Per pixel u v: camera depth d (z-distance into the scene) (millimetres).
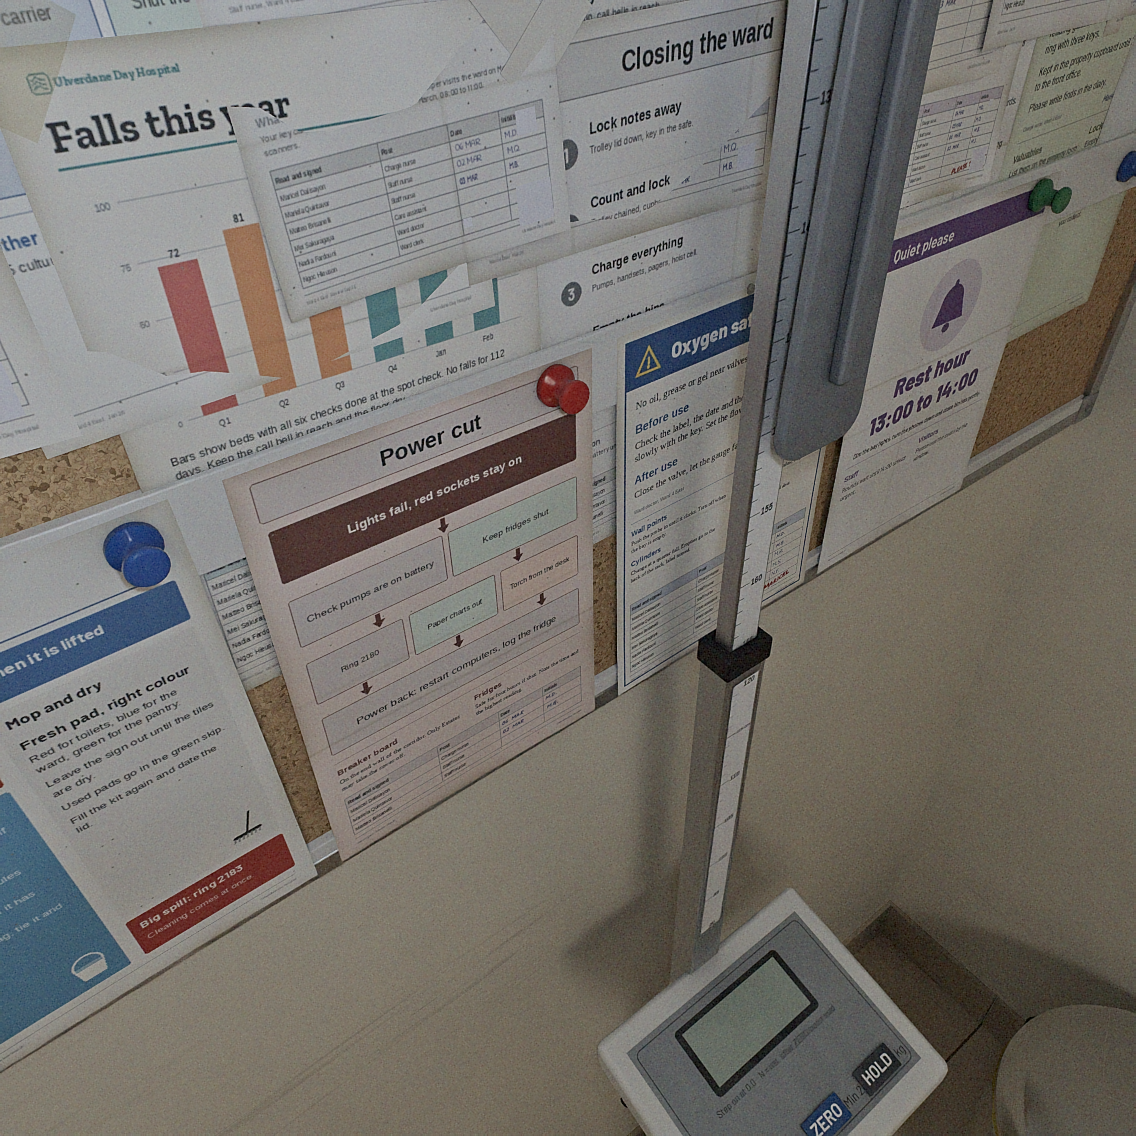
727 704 568
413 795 605
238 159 347
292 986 673
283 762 531
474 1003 871
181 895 522
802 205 381
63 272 331
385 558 487
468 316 446
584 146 437
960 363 769
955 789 1450
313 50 344
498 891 790
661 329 528
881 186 350
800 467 697
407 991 781
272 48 335
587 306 489
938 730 1352
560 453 529
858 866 1464
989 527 1060
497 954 849
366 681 525
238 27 326
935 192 626
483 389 470
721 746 593
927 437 800
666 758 858
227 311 373
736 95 479
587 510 569
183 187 340
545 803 763
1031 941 1454
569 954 949
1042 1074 1148
